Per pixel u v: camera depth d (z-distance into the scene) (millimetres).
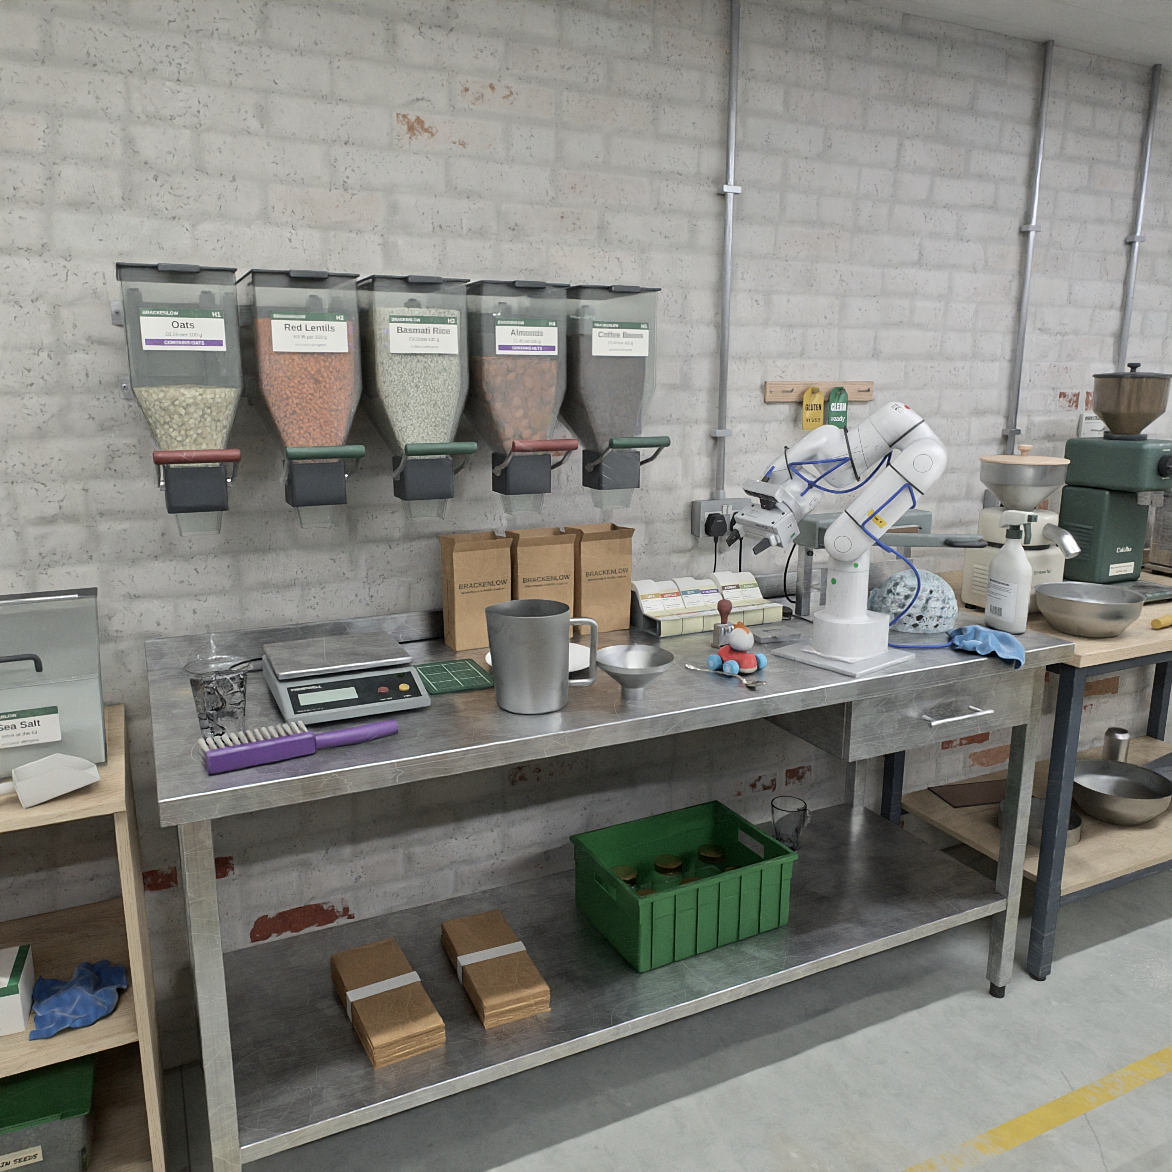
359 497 1937
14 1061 1426
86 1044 1463
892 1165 1751
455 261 1932
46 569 1720
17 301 1623
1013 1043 2073
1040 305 2678
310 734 1400
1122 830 2539
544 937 2007
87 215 1645
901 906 2127
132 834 1559
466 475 2029
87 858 1846
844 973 2315
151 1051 1499
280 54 1720
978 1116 1868
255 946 1973
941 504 2657
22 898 1806
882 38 2269
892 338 2459
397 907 2157
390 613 2020
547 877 2247
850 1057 2029
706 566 2342
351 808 2063
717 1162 1757
